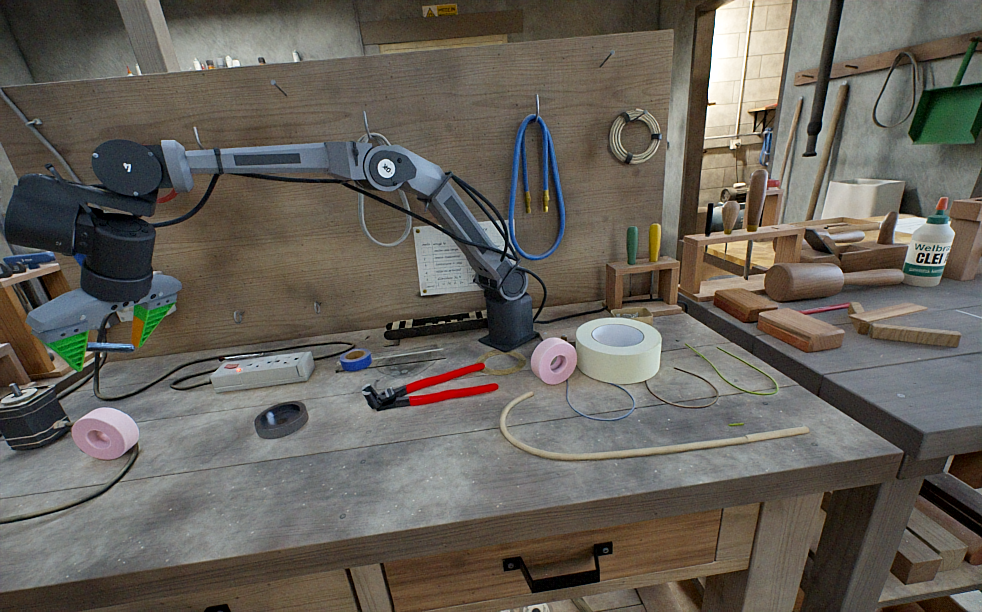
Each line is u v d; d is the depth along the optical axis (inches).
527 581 19.20
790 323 27.05
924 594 25.59
